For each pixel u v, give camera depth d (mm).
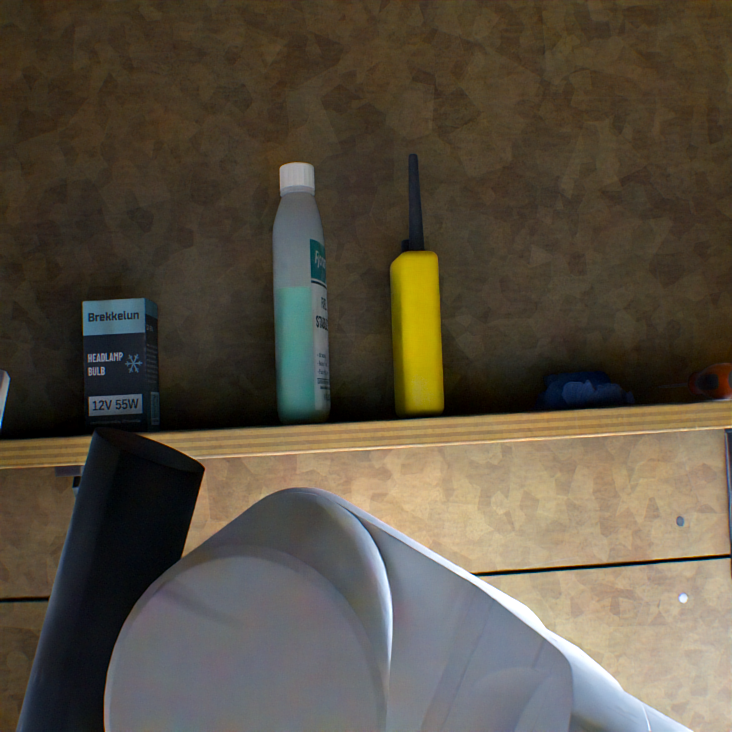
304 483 840
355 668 190
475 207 862
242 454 676
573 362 857
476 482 847
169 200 850
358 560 237
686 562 851
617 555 849
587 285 862
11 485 829
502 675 272
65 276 842
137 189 849
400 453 846
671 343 862
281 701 191
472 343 854
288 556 193
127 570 240
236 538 202
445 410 850
